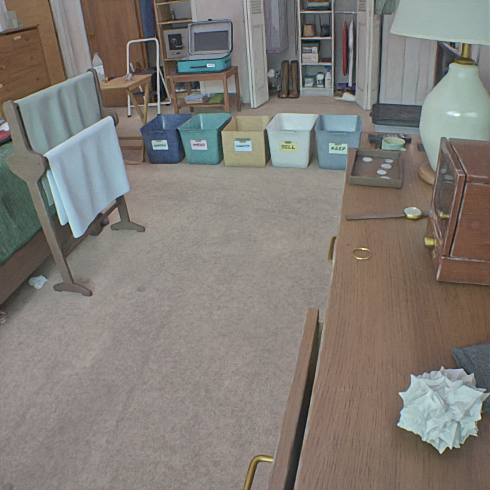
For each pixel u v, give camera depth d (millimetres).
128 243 2288
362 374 460
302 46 4548
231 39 4018
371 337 507
